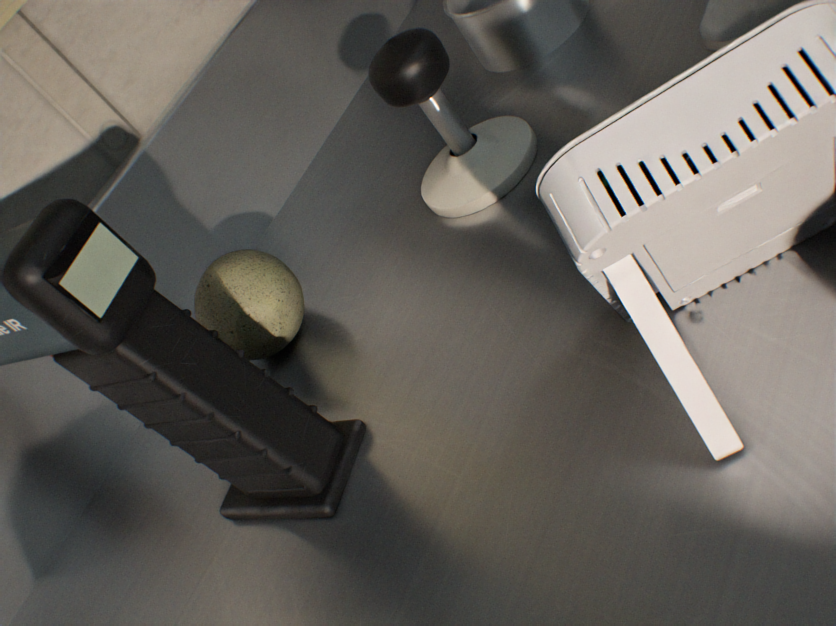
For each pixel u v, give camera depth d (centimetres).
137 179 54.6
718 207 28.7
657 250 29.7
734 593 27.5
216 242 58.7
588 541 31.6
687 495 30.6
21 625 47.5
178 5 58.7
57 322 32.7
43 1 52.1
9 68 50.6
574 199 27.6
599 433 34.3
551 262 42.4
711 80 26.4
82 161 53.7
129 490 50.1
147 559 45.1
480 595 32.6
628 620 28.9
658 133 26.7
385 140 60.1
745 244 32.6
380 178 57.1
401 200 53.9
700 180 26.2
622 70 49.6
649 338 29.9
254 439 37.9
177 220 56.5
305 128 64.4
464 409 39.3
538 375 38.1
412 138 58.2
